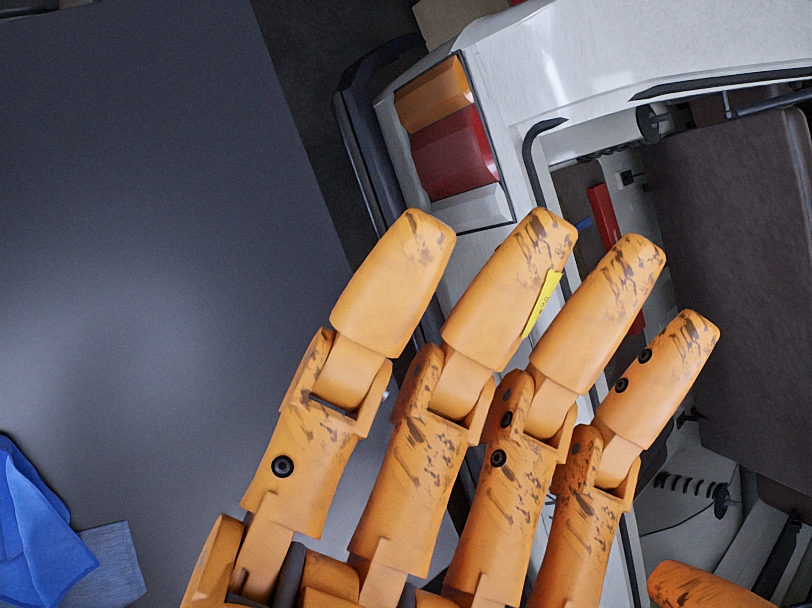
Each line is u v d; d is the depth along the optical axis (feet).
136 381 1.462
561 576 0.303
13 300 1.264
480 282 0.302
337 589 0.241
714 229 3.896
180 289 1.551
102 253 1.417
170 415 1.516
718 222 3.826
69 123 1.356
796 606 2.811
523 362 2.953
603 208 4.310
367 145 2.938
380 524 0.269
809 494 3.633
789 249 3.231
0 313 1.241
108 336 1.420
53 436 1.311
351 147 3.008
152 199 1.506
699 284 4.297
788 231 3.188
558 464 0.361
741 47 2.014
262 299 1.705
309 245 1.809
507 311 0.296
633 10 1.977
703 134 3.627
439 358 0.311
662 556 4.226
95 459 1.376
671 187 4.204
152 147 1.505
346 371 0.285
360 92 2.883
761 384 3.912
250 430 1.661
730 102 3.256
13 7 2.203
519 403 0.324
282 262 1.750
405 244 0.267
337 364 0.284
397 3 4.979
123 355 1.443
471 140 2.502
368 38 4.764
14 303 1.266
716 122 3.464
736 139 3.341
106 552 1.364
